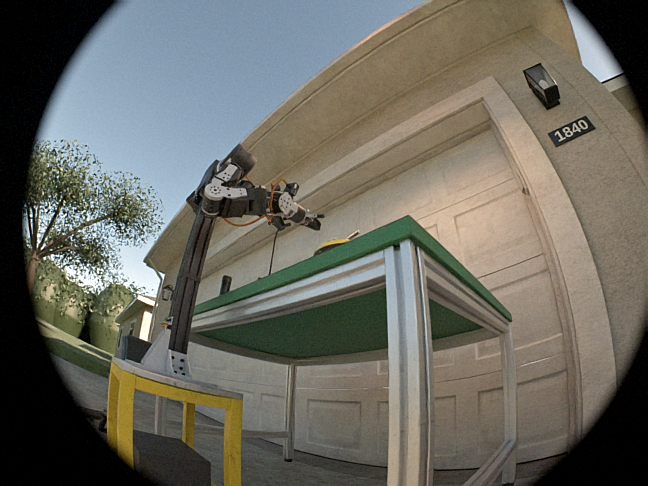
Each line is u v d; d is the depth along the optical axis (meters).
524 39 1.547
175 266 5.089
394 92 2.348
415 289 0.404
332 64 2.163
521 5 1.408
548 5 1.308
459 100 1.755
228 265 3.693
